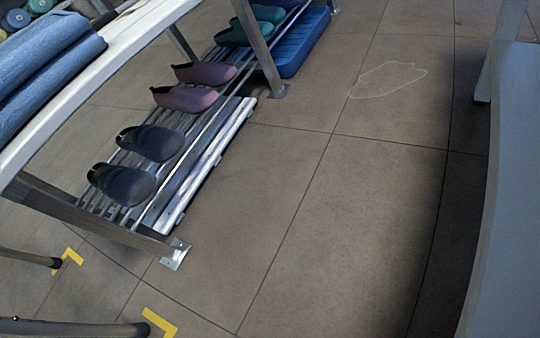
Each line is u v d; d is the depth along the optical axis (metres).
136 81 1.336
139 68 1.438
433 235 0.503
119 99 1.265
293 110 0.845
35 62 0.314
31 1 1.324
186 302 0.553
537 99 0.370
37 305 0.640
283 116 0.841
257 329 0.482
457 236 0.485
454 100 0.693
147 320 0.545
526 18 0.830
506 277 0.247
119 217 0.769
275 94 0.915
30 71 0.314
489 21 0.873
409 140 0.658
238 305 0.522
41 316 0.613
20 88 0.315
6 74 0.284
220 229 0.651
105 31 0.520
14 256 0.573
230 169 0.765
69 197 0.644
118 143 0.703
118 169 0.587
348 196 0.612
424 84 0.762
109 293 0.613
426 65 0.811
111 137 1.063
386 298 0.456
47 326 0.332
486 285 0.249
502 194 0.304
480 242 0.311
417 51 0.866
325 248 0.552
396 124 0.700
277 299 0.511
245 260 0.583
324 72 0.925
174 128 0.966
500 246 0.269
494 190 0.320
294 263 0.550
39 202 0.338
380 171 0.628
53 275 0.695
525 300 0.225
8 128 0.301
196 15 1.756
